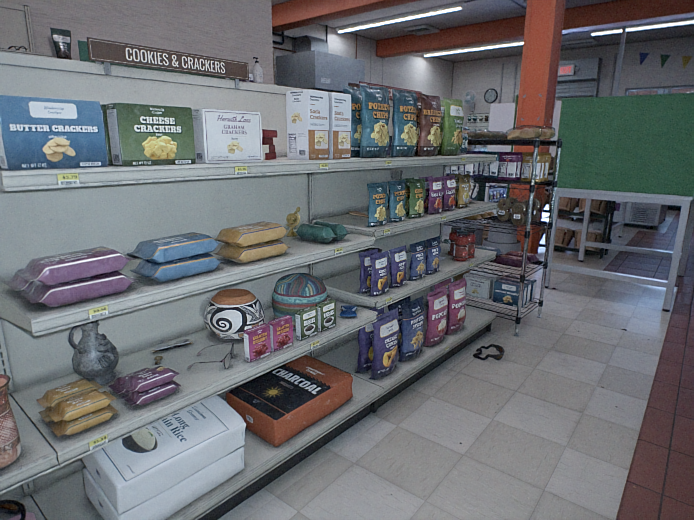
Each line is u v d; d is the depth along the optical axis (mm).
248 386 1769
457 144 2387
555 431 1931
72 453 1066
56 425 1106
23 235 1247
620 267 4513
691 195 3093
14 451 987
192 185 1609
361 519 1470
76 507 1312
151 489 1215
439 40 8071
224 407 1474
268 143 1654
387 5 5680
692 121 3021
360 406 1885
